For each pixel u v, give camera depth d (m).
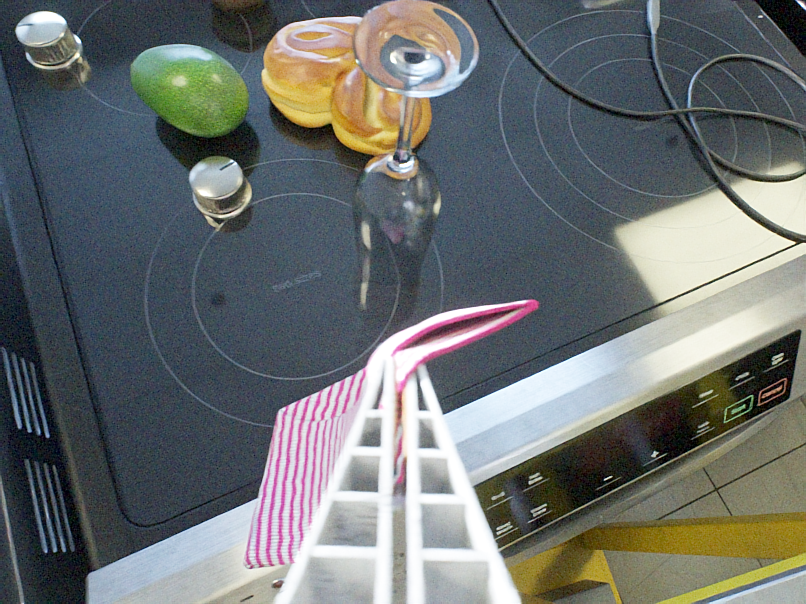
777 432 1.375
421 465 0.131
